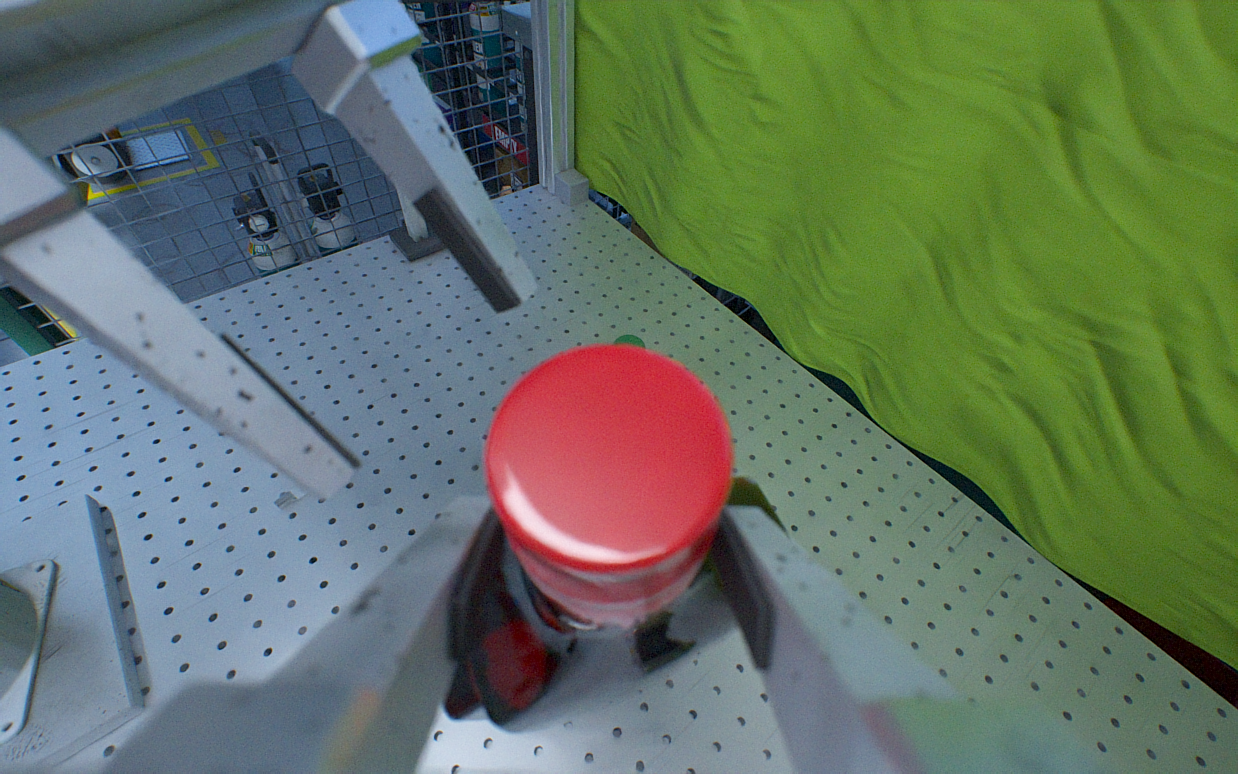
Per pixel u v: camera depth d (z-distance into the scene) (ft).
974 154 1.415
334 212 4.725
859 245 1.730
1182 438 1.285
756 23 1.705
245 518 1.609
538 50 2.359
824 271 1.876
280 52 0.360
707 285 4.599
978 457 1.782
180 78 0.306
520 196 2.780
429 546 0.264
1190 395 1.252
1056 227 1.302
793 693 0.218
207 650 1.382
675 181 2.265
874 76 1.505
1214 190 1.096
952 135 1.418
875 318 1.863
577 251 2.518
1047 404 1.540
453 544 0.268
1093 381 1.424
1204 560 1.386
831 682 0.185
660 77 2.144
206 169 7.347
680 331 2.221
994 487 1.780
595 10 2.254
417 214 2.358
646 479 0.256
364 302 2.220
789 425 1.947
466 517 0.304
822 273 1.887
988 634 1.522
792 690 0.219
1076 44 1.166
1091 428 1.465
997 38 1.255
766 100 1.813
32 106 0.252
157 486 1.657
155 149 7.532
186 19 0.293
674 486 0.254
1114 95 1.127
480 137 7.575
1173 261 1.196
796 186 1.908
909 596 1.577
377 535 1.600
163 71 0.289
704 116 2.000
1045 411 1.553
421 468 1.750
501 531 0.327
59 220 0.250
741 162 2.000
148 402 1.849
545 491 0.253
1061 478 1.569
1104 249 1.263
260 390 0.305
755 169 1.981
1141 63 1.077
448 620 0.237
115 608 1.397
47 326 3.833
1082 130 1.191
